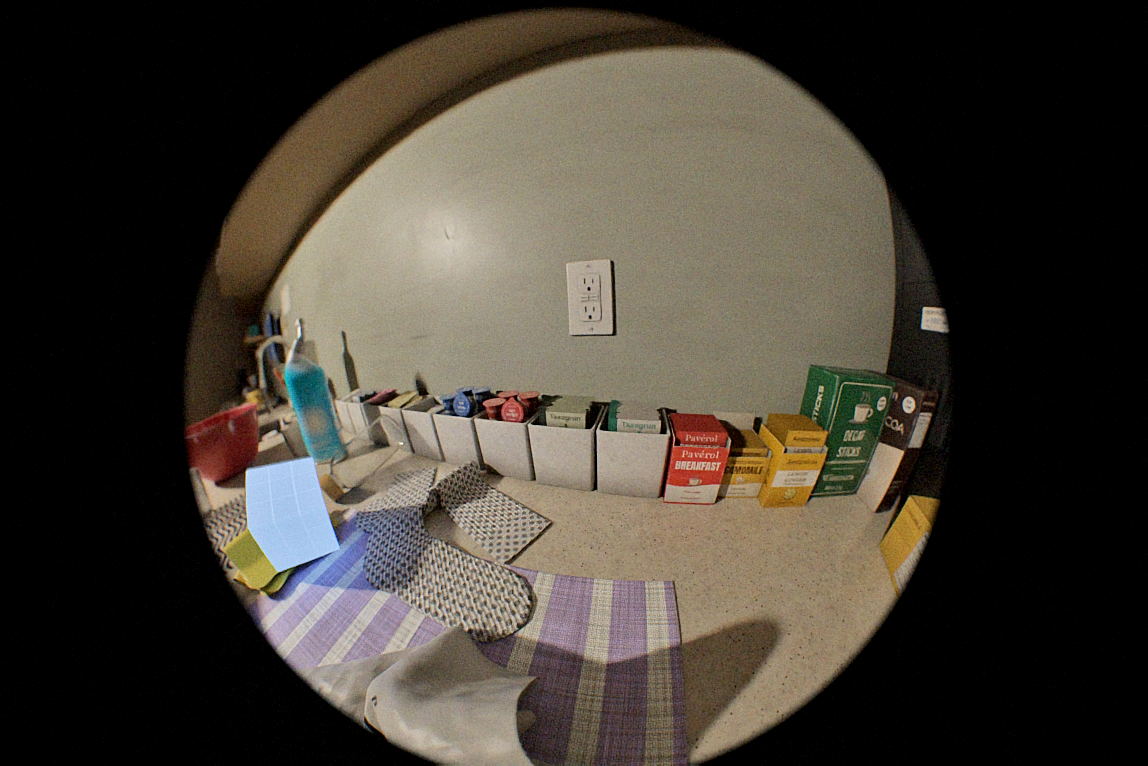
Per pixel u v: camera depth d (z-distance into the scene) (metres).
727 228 0.256
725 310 0.295
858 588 0.097
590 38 0.166
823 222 0.195
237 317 1.073
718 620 0.135
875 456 0.180
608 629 0.147
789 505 0.234
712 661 0.103
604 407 0.398
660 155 0.245
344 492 0.301
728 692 0.076
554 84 0.228
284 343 0.606
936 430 0.096
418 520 0.257
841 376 0.185
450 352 0.458
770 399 0.308
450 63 0.184
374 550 0.204
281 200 0.327
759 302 0.275
